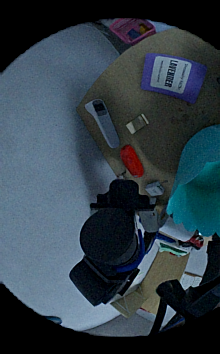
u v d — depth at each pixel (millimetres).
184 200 161
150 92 110
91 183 305
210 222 118
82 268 78
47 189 195
